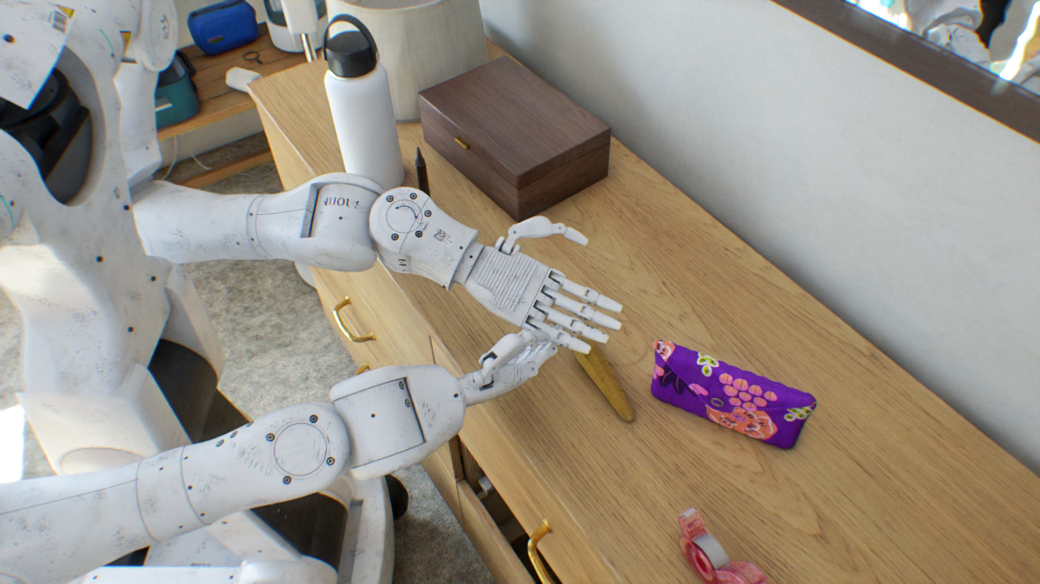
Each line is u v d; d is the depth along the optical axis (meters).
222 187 2.538
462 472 1.381
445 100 1.224
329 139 1.321
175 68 2.144
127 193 0.796
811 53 0.933
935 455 0.881
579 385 0.961
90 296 0.759
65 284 0.738
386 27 1.231
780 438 0.878
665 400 0.933
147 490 0.700
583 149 1.150
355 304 1.487
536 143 1.141
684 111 1.186
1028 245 0.802
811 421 0.916
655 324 1.024
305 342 2.084
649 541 0.822
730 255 1.105
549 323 1.030
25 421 1.939
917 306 0.961
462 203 1.199
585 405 0.941
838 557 0.805
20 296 0.762
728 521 0.835
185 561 1.329
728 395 0.864
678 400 0.922
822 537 0.820
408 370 0.769
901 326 0.997
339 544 1.278
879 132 0.899
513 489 1.041
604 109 1.373
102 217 0.746
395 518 1.687
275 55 2.213
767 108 1.034
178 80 1.934
